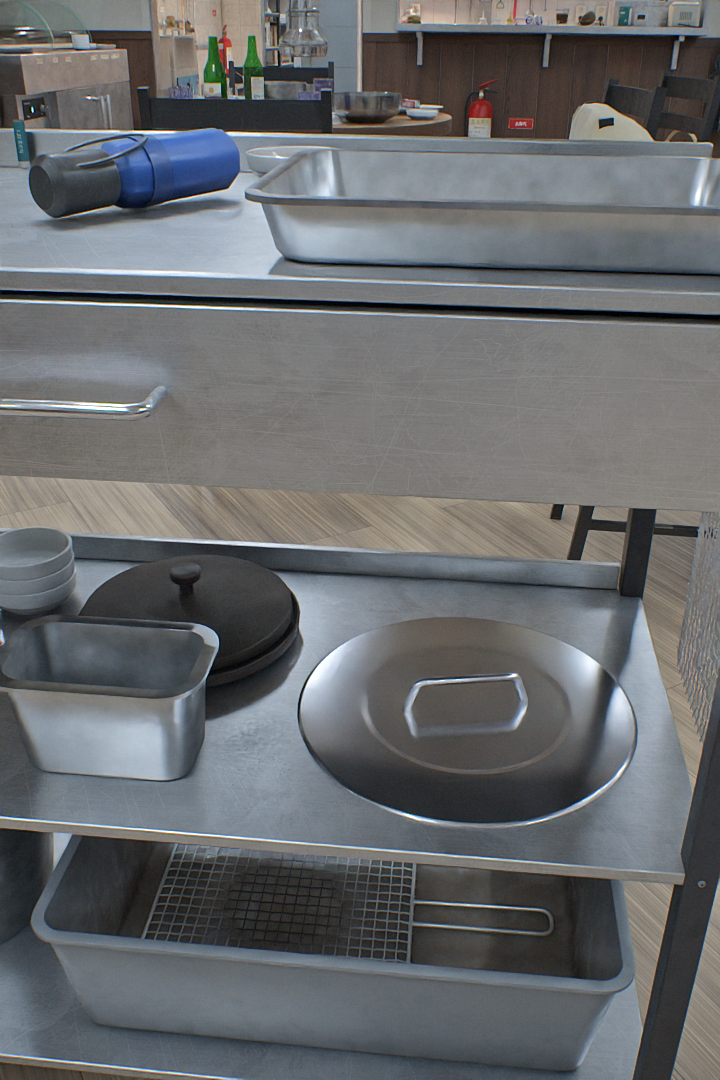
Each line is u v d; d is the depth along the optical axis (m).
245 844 0.757
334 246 0.561
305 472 0.598
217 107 2.081
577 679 0.936
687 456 0.569
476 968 1.001
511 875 1.113
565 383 0.557
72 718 0.779
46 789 0.800
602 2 7.881
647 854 0.743
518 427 0.571
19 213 0.722
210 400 0.583
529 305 0.541
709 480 0.574
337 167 0.753
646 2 5.860
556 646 0.987
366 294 0.547
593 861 0.736
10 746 0.847
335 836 0.757
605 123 1.451
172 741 0.784
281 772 0.821
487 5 7.942
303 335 0.559
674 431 0.563
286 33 2.872
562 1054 0.883
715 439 0.563
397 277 0.546
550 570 1.092
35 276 0.561
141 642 0.839
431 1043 0.895
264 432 0.589
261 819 0.772
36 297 0.572
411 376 0.564
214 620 0.959
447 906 1.072
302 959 0.834
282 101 2.075
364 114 2.678
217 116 2.089
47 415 0.556
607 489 0.583
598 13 7.883
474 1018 0.864
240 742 0.855
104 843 1.007
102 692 0.751
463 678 0.884
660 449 0.569
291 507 2.222
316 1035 0.907
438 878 1.108
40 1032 0.935
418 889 1.093
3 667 0.783
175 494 2.277
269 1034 0.914
